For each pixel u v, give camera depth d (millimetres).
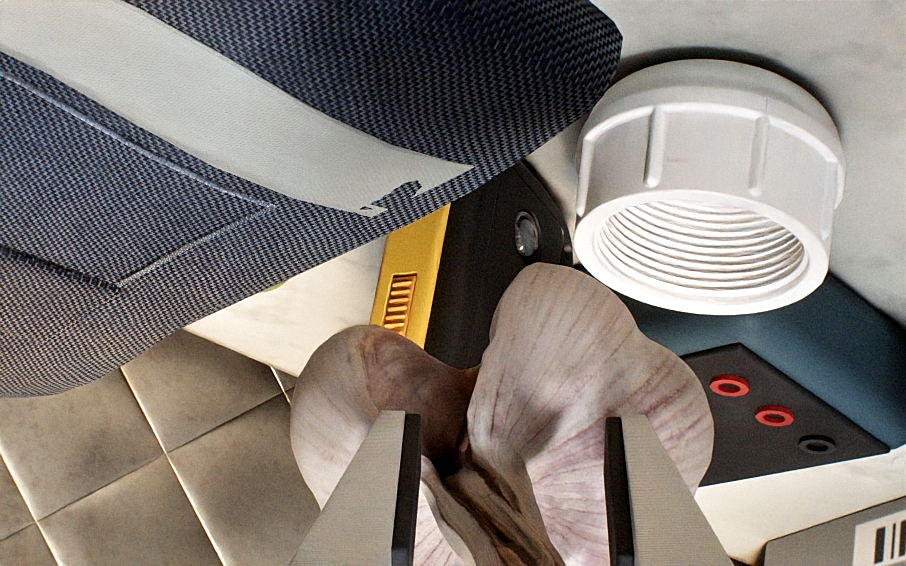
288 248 421
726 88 426
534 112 359
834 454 533
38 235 426
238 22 338
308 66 346
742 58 438
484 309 458
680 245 468
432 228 456
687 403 264
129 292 450
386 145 365
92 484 607
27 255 436
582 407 257
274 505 641
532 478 259
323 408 266
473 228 458
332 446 264
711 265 466
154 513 616
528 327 259
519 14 342
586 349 259
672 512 227
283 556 637
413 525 236
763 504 667
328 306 585
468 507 251
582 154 443
